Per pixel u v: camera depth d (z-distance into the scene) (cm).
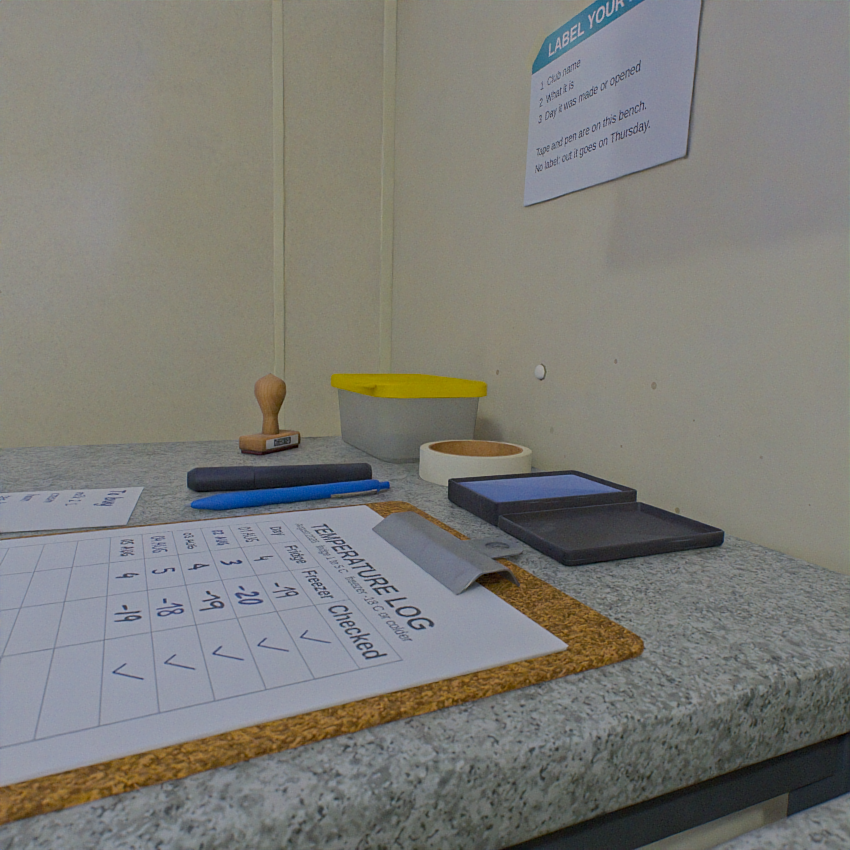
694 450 42.9
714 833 42.1
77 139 79.6
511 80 63.8
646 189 46.5
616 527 37.4
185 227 85.8
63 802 14.4
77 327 82.1
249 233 89.1
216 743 16.5
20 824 14.0
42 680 19.0
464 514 40.6
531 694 19.7
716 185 40.7
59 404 82.4
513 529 35.7
